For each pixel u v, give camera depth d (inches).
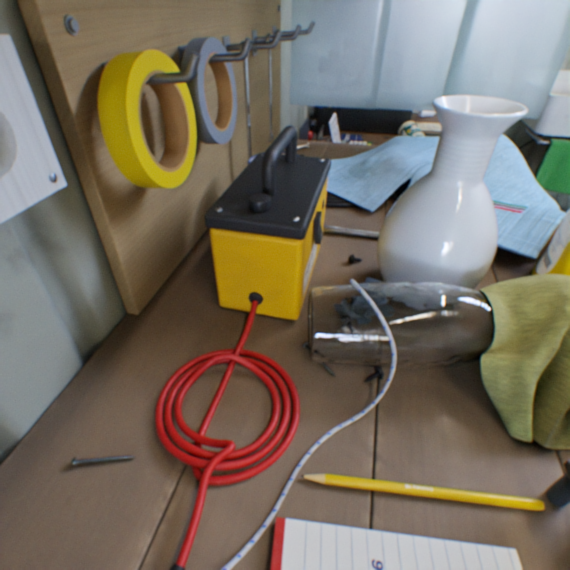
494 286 12.14
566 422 11.00
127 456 10.54
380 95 51.78
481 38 65.47
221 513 9.44
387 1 65.92
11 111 7.27
